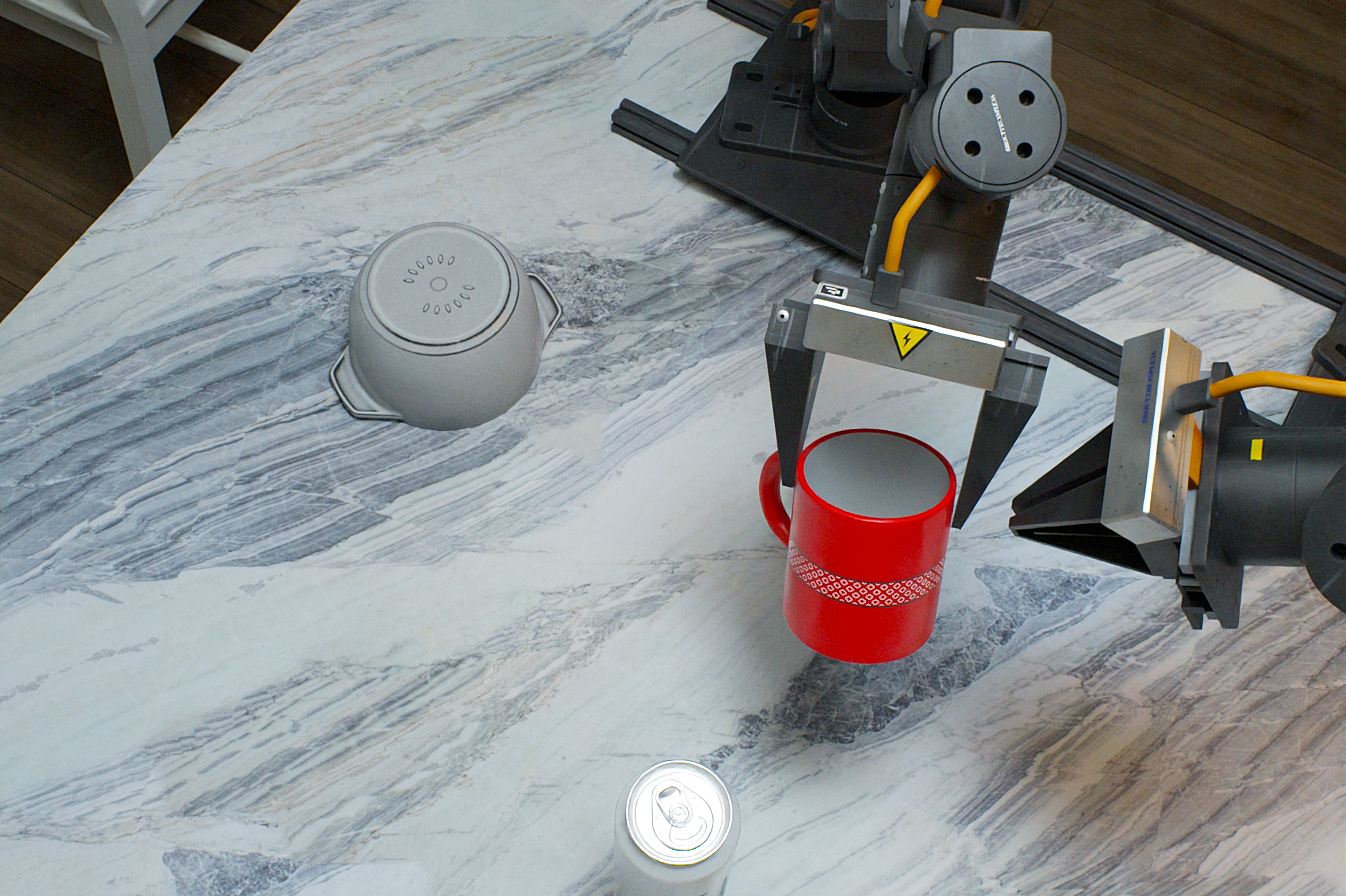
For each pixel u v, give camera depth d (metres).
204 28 2.321
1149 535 0.752
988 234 0.859
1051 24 2.383
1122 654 1.152
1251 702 1.140
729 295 1.268
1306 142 2.307
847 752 1.114
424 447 1.202
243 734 1.103
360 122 1.326
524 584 1.158
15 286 2.127
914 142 0.820
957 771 1.111
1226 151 2.295
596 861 1.076
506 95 1.343
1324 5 2.418
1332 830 1.103
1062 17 2.389
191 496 1.178
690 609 1.154
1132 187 1.302
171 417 1.204
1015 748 1.119
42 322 1.235
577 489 1.192
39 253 2.150
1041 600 1.168
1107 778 1.113
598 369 1.235
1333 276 1.273
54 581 1.146
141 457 1.189
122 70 1.777
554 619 1.147
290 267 1.264
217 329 1.238
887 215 0.865
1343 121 2.326
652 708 1.122
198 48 2.305
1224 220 1.291
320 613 1.143
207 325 1.239
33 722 1.102
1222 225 1.291
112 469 1.184
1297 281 1.283
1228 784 1.114
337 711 1.113
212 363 1.225
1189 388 0.758
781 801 1.097
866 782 1.105
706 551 1.174
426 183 1.303
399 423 1.209
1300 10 2.412
